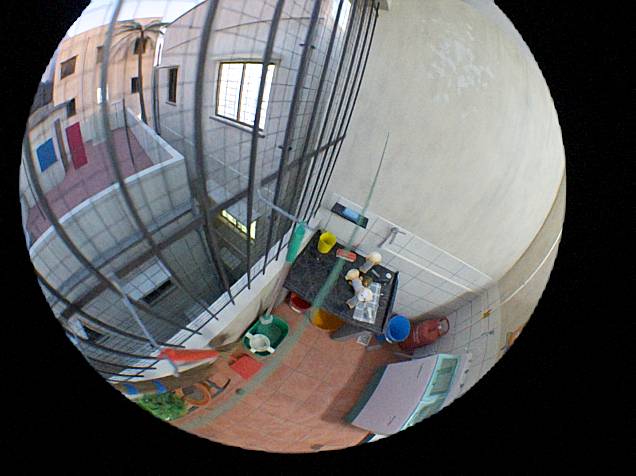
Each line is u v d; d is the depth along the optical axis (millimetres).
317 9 218
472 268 677
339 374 817
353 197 1092
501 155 419
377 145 878
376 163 922
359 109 849
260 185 406
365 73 738
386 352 979
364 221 1045
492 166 483
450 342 544
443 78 509
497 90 299
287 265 449
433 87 567
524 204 312
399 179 876
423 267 928
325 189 1081
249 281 648
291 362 932
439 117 615
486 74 311
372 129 857
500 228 493
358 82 782
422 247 911
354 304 809
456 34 311
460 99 497
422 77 578
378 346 971
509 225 430
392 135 807
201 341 428
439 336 758
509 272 379
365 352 1019
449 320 810
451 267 799
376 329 699
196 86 156
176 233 234
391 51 601
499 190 474
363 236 1153
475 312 535
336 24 298
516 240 369
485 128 452
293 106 352
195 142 199
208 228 295
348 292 943
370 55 673
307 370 865
